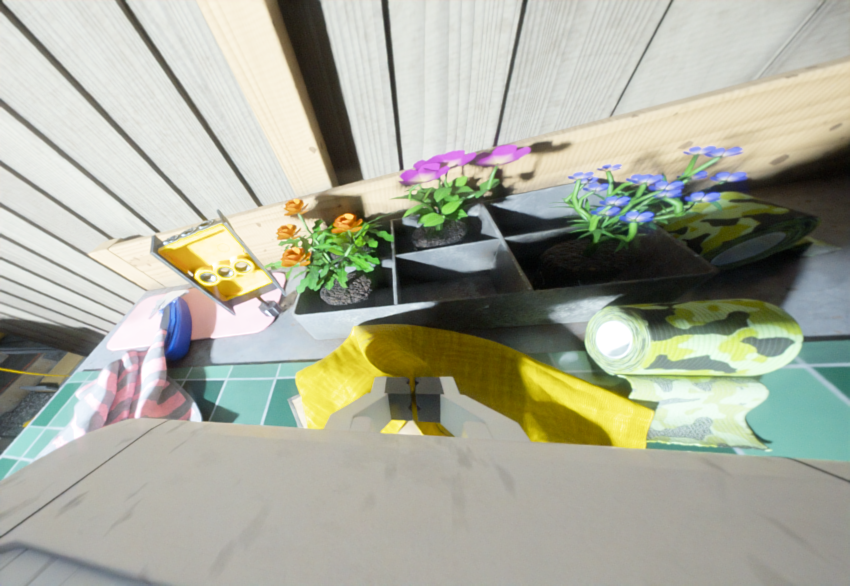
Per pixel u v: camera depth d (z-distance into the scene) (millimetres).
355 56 207
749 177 223
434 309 191
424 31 194
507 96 227
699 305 129
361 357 211
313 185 271
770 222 150
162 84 230
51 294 611
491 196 254
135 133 274
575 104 226
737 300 128
